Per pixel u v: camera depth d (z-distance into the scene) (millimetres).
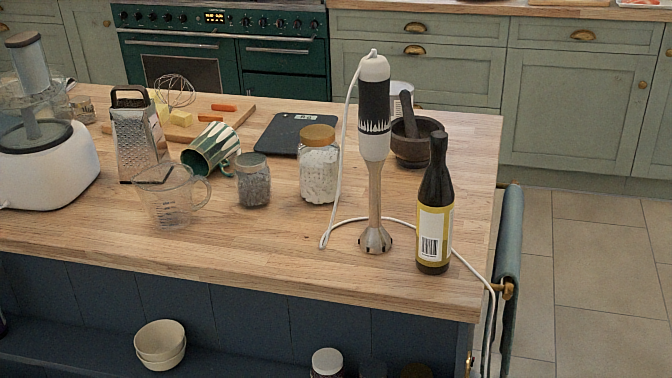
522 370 2176
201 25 3075
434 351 1428
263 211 1409
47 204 1418
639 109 2761
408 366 1415
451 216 1146
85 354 1625
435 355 1433
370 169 1183
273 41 3025
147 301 1593
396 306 1172
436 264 1185
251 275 1227
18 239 1352
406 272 1213
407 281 1191
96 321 1687
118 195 1488
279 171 1556
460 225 1337
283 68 3085
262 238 1323
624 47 2646
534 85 2834
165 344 1595
